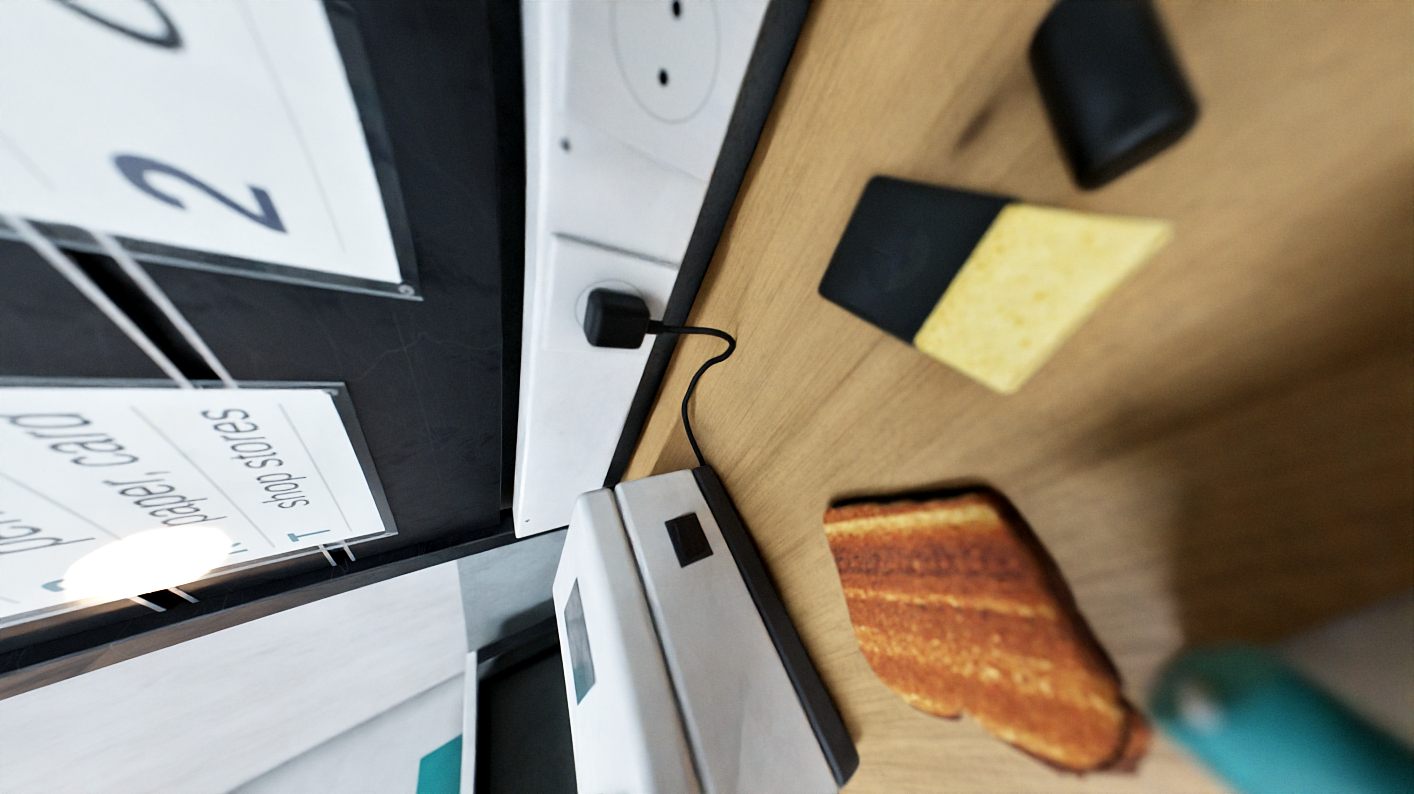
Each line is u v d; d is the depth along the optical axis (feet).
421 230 0.633
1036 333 0.429
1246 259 0.363
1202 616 0.395
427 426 0.946
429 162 0.577
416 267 0.670
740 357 0.971
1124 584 0.430
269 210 0.554
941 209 0.484
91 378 0.636
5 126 0.465
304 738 2.705
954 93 0.533
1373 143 0.331
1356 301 0.334
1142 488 0.413
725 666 0.705
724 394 1.044
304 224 0.576
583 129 0.556
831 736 0.708
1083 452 0.444
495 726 3.330
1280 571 0.364
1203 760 0.230
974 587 0.509
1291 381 0.351
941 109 0.546
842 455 0.719
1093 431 0.436
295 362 0.712
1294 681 0.219
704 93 0.568
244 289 0.610
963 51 0.525
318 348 0.708
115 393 0.657
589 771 0.810
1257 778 0.214
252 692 1.888
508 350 1.038
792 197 0.785
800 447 0.811
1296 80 0.352
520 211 0.794
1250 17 0.368
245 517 0.928
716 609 0.774
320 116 0.510
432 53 0.508
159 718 1.700
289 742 2.623
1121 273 0.383
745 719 0.661
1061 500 0.462
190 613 1.066
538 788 3.223
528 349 0.846
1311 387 0.346
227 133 0.499
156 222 0.534
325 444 0.862
